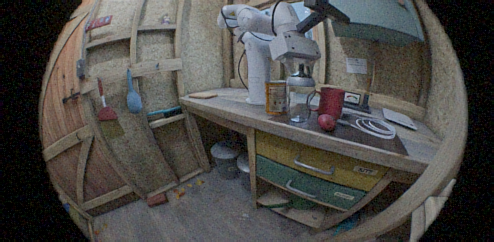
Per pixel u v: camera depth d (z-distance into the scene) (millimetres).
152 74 615
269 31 307
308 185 343
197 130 920
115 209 330
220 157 898
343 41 486
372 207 397
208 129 1123
